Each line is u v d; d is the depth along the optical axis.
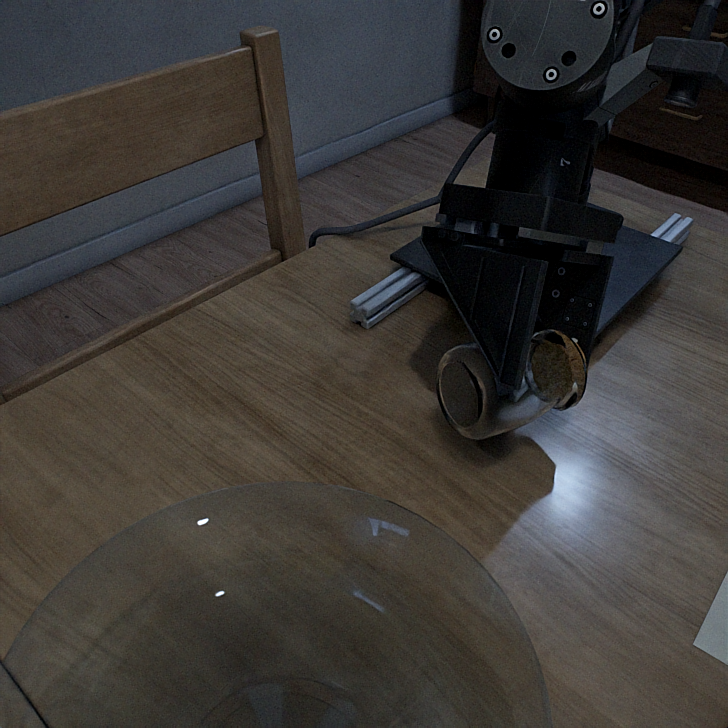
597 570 0.411
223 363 0.546
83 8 1.694
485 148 2.697
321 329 0.581
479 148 2.696
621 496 0.453
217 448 0.479
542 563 0.414
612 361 0.556
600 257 0.452
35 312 1.856
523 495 0.452
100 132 0.613
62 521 0.431
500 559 0.416
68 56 1.720
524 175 0.411
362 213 2.292
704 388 0.533
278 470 0.465
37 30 1.641
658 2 0.400
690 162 2.634
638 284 0.592
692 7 2.098
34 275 1.903
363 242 0.687
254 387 0.526
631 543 0.426
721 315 0.605
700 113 2.221
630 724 0.345
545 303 0.482
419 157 2.625
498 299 0.406
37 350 1.737
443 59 2.777
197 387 0.525
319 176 2.491
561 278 0.473
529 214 0.385
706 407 0.518
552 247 0.421
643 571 0.411
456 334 0.579
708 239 0.703
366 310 0.569
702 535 0.431
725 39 2.078
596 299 0.459
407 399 0.519
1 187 0.569
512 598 0.396
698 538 0.429
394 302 0.597
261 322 0.587
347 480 0.459
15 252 1.847
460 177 0.799
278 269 0.649
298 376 0.536
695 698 0.355
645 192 2.440
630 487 0.459
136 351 0.556
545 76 0.335
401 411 0.509
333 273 0.645
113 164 0.633
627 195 2.421
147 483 0.455
